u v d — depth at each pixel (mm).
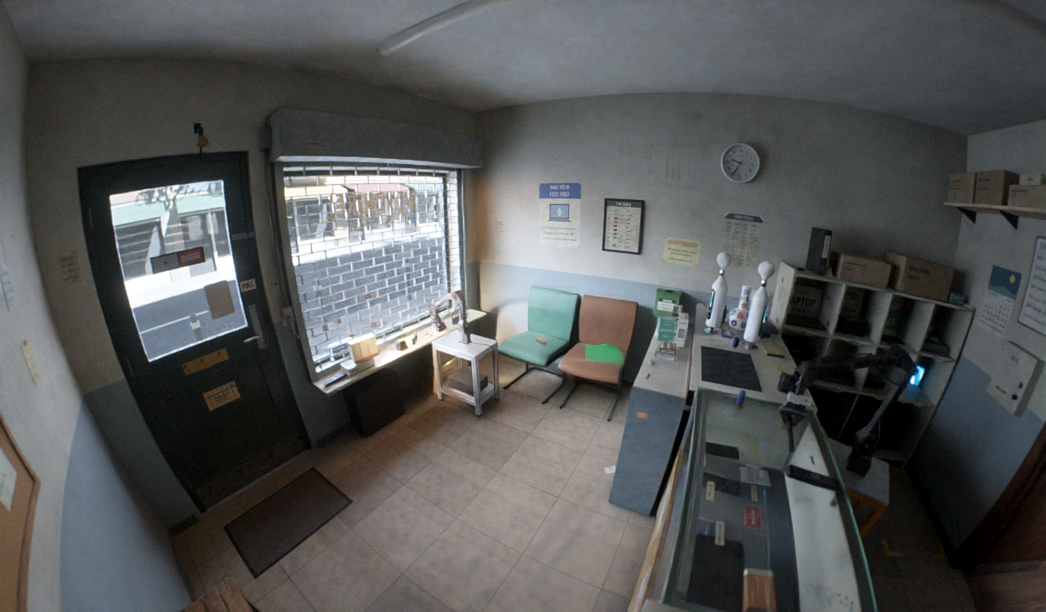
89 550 306
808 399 892
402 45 1354
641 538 1506
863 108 1413
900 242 1521
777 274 2117
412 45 1462
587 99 2464
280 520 1430
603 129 2485
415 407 2690
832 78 1214
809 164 1774
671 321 1983
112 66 583
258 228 1543
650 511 1635
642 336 2835
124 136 765
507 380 3167
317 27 1082
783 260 2067
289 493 1636
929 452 1241
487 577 1314
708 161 2159
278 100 1440
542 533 1578
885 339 1546
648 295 2708
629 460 1613
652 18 1151
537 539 1540
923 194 1324
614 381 2359
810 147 1732
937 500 998
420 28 1232
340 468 1930
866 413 1671
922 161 1262
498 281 3463
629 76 1928
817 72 1218
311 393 2014
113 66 587
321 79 1632
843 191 1688
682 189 2324
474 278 3550
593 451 2216
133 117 775
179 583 764
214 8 671
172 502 1102
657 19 1152
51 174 482
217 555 1083
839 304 1615
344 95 1813
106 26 392
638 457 1579
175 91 919
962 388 1062
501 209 3197
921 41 546
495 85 2233
